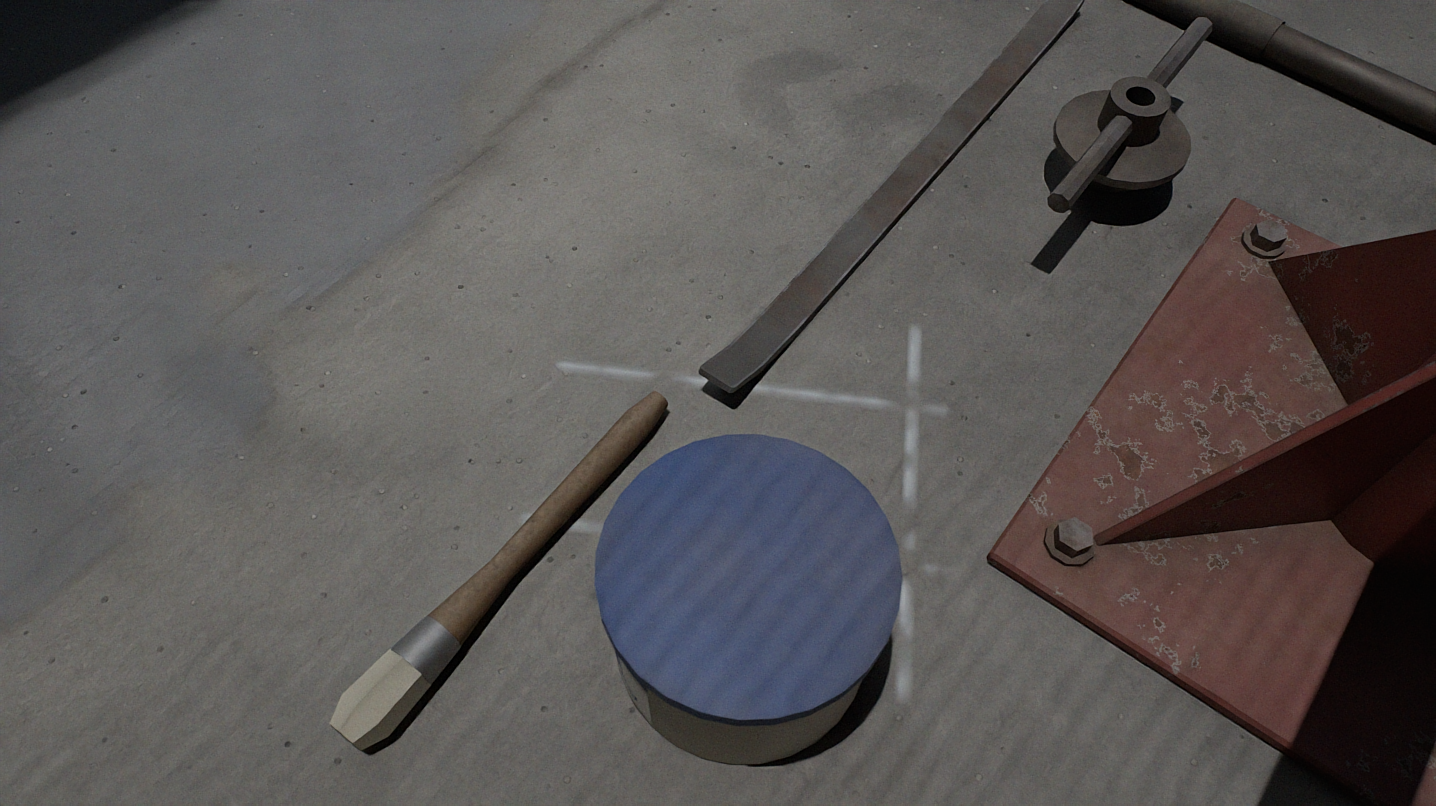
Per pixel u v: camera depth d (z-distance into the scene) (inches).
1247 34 29.00
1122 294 24.72
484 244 25.26
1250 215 25.64
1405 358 20.81
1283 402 22.61
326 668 19.44
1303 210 26.30
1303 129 27.93
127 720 18.87
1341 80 28.16
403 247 25.16
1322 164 27.21
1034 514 21.01
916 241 25.54
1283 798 18.46
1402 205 26.43
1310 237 25.27
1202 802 18.39
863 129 27.70
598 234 25.50
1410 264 20.45
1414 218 26.19
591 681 19.38
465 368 23.23
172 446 22.01
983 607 20.31
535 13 30.14
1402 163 27.26
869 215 25.62
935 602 20.35
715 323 24.05
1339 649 19.57
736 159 27.01
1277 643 19.61
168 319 23.84
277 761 18.51
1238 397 22.66
